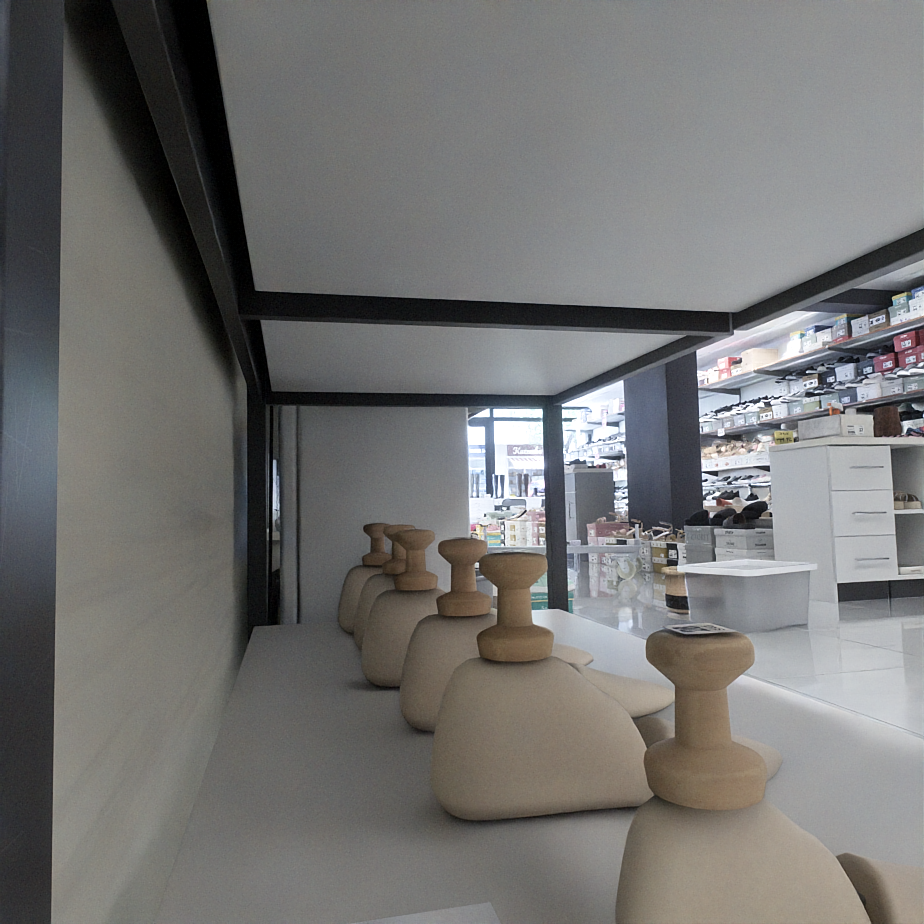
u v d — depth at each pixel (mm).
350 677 802
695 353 5834
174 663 581
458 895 343
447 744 422
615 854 380
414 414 1337
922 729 1496
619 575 4694
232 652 1136
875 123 393
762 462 7961
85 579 334
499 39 315
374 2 290
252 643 1028
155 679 501
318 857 385
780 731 578
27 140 120
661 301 726
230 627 1103
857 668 2054
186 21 344
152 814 487
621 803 428
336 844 399
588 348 934
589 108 371
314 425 1294
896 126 396
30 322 120
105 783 366
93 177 352
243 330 739
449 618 610
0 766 107
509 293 687
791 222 529
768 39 319
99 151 364
